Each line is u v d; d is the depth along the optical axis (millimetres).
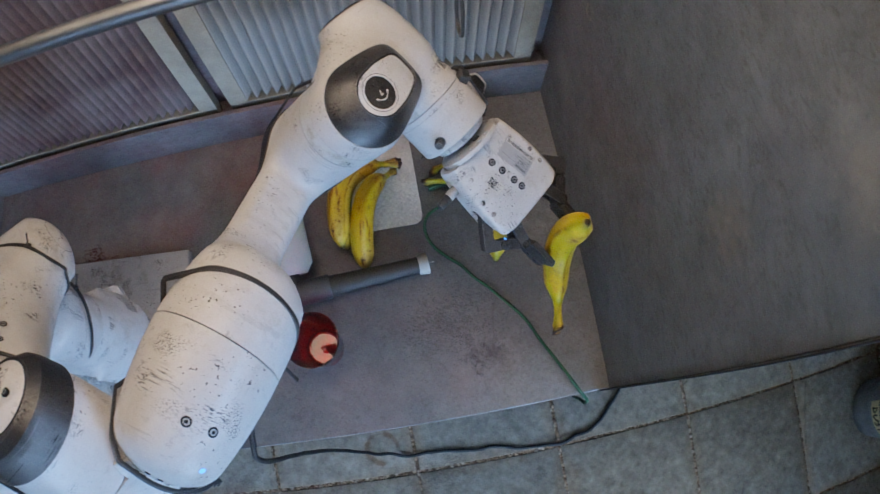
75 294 742
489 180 656
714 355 554
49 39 345
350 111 525
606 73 722
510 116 1051
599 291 918
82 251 981
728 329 519
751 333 476
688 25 490
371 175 952
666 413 1698
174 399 376
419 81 576
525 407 1703
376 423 918
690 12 480
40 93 769
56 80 763
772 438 1673
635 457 1665
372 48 558
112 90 835
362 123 530
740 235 475
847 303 337
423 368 941
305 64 910
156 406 373
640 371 779
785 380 1720
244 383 406
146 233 991
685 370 629
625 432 1684
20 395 340
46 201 1005
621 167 736
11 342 495
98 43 721
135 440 367
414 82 565
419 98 596
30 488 347
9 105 770
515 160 664
